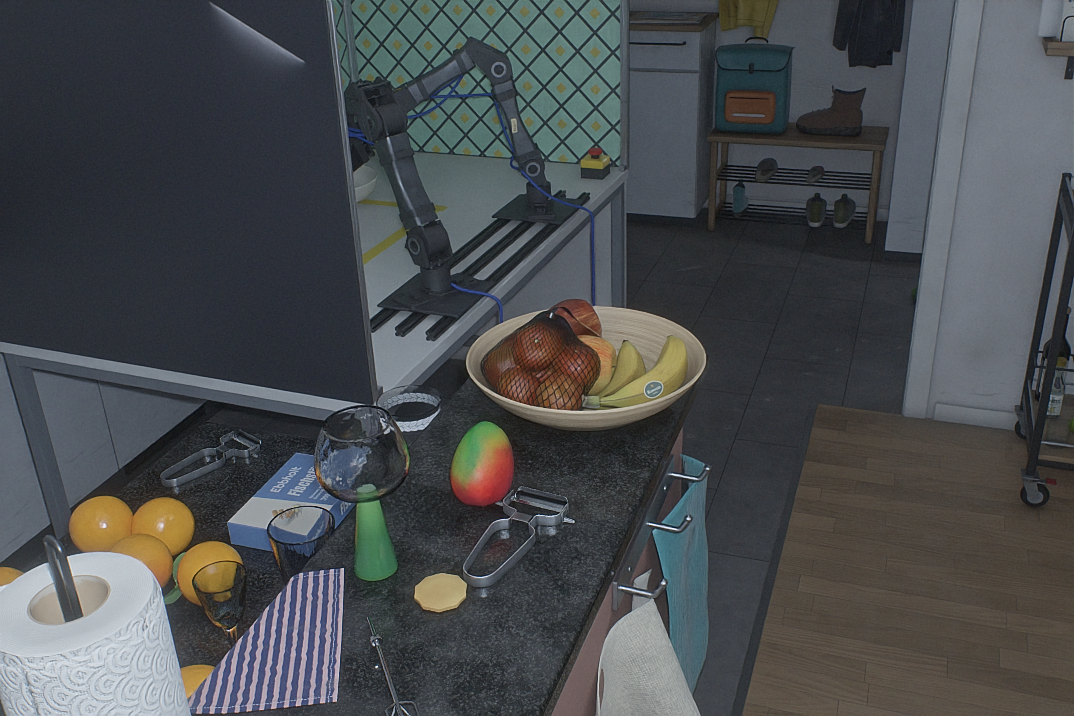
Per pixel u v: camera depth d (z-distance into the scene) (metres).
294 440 1.694
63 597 0.614
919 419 3.452
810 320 4.161
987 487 3.091
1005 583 2.705
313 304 1.872
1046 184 3.039
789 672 2.452
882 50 4.673
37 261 2.086
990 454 3.249
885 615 2.614
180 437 3.486
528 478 1.203
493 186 3.075
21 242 2.080
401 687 0.916
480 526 1.123
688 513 1.396
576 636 0.969
